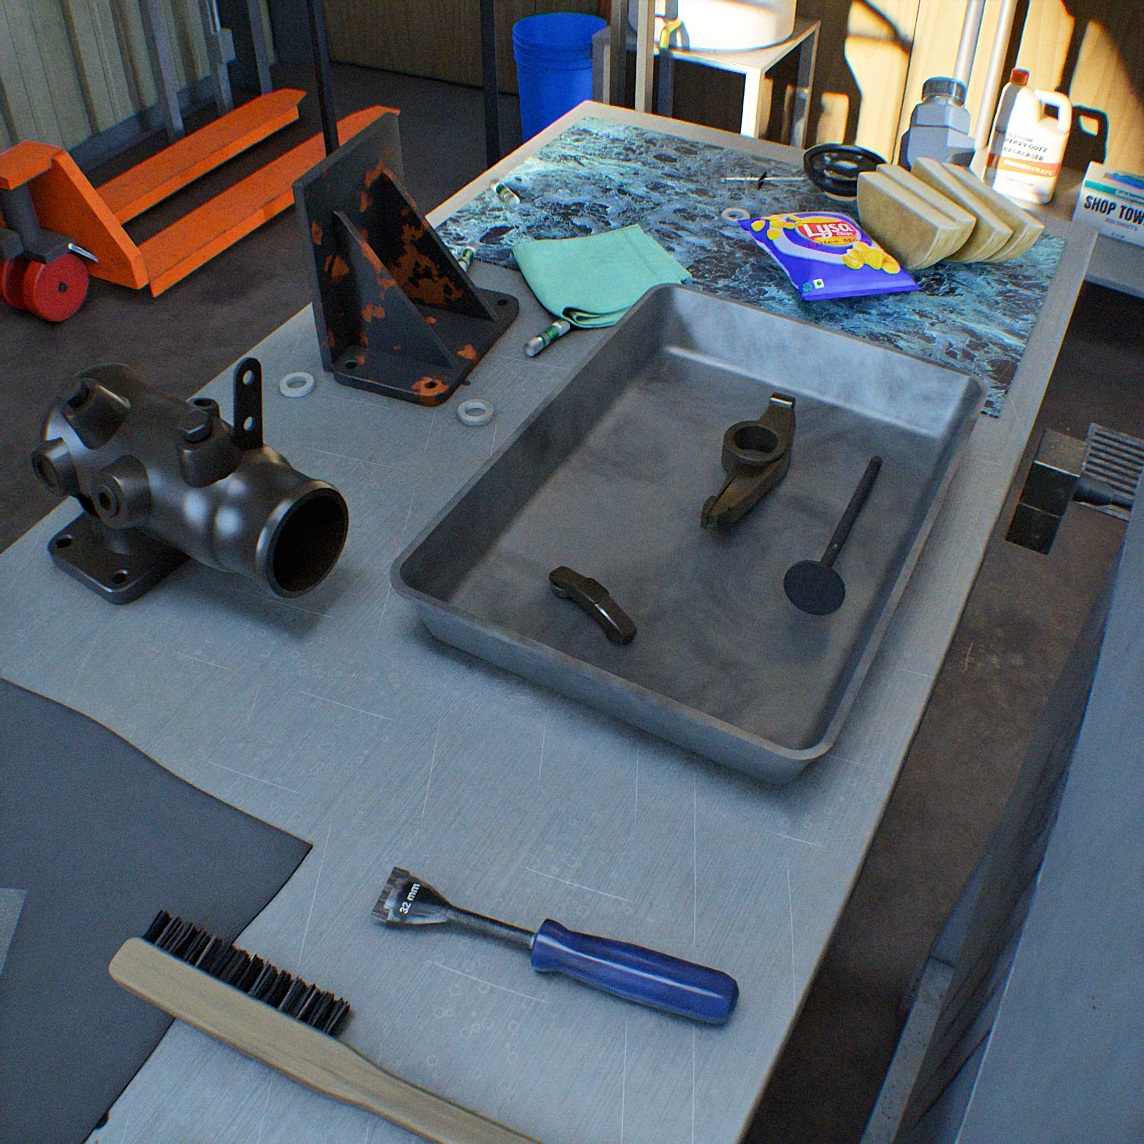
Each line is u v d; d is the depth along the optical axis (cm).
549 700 71.1
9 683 71.8
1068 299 105.5
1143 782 47.1
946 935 128.1
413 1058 55.0
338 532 73.3
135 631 75.3
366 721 70.0
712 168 123.7
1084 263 110.7
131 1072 53.9
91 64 320.1
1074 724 74.6
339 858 63.1
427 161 327.6
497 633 67.1
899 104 300.2
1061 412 240.4
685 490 84.6
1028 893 65.1
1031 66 274.2
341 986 57.7
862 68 298.7
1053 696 96.5
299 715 70.3
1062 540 211.5
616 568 78.9
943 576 78.6
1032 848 71.5
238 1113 52.8
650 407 91.9
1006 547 210.1
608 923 60.3
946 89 113.2
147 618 76.1
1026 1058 44.5
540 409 82.5
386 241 97.6
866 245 103.2
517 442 80.3
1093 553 208.9
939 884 160.3
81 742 68.5
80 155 330.2
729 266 108.1
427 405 92.5
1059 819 59.2
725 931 59.9
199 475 68.2
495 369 96.3
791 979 57.9
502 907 61.0
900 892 159.6
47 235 260.8
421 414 91.9
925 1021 126.8
